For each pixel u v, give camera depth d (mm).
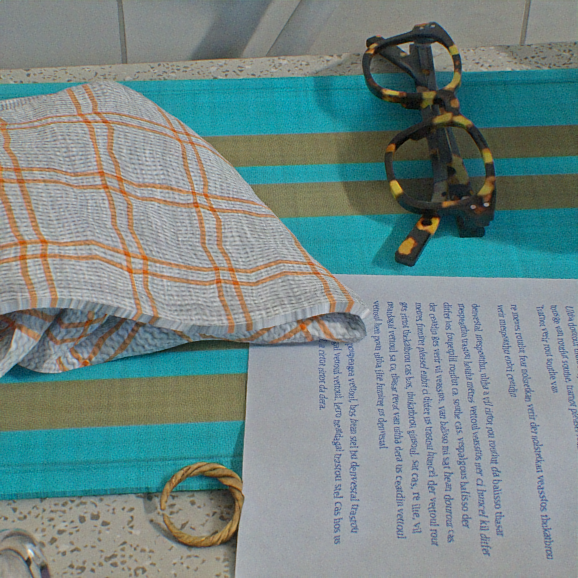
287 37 646
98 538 420
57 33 663
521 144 570
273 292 467
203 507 429
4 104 573
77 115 496
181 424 450
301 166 557
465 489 433
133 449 442
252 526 419
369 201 540
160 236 469
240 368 470
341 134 574
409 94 564
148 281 451
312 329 471
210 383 465
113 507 429
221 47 679
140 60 678
